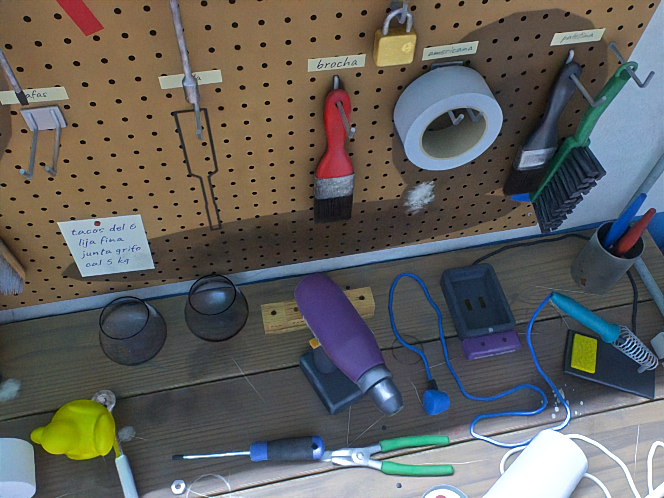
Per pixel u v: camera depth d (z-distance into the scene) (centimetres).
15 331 92.8
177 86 60.2
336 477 82.7
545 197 86.7
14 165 64.4
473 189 87.0
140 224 77.2
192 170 71.0
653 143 91.3
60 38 53.2
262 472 82.6
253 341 93.6
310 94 65.0
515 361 93.6
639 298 101.1
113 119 62.1
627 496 83.0
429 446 85.7
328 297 73.4
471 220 94.1
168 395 88.1
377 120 70.7
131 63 56.9
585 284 100.4
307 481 82.3
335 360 71.5
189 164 70.0
